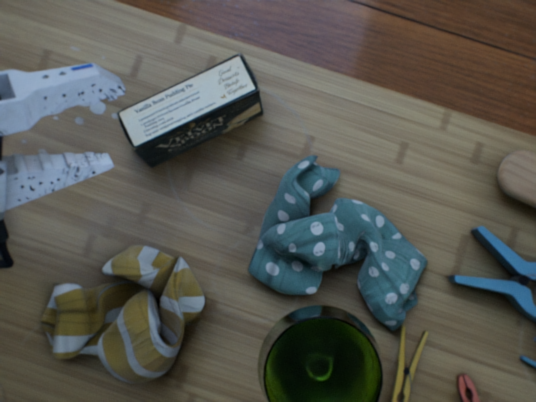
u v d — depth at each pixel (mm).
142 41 813
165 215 798
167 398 784
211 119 730
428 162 797
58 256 797
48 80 497
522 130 1623
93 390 786
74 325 772
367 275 756
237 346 787
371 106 803
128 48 812
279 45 1647
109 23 815
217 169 801
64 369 788
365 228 757
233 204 798
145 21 814
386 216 794
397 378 770
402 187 796
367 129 801
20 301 794
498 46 1638
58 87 493
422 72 1637
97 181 802
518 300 755
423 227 792
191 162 802
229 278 792
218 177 800
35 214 801
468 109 1629
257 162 801
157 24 814
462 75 1635
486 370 780
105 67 811
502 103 1628
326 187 774
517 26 1640
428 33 1643
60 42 814
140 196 800
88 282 794
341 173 798
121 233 797
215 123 746
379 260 751
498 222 791
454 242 791
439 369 781
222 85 718
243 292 791
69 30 815
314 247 730
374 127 801
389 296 755
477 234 776
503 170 764
